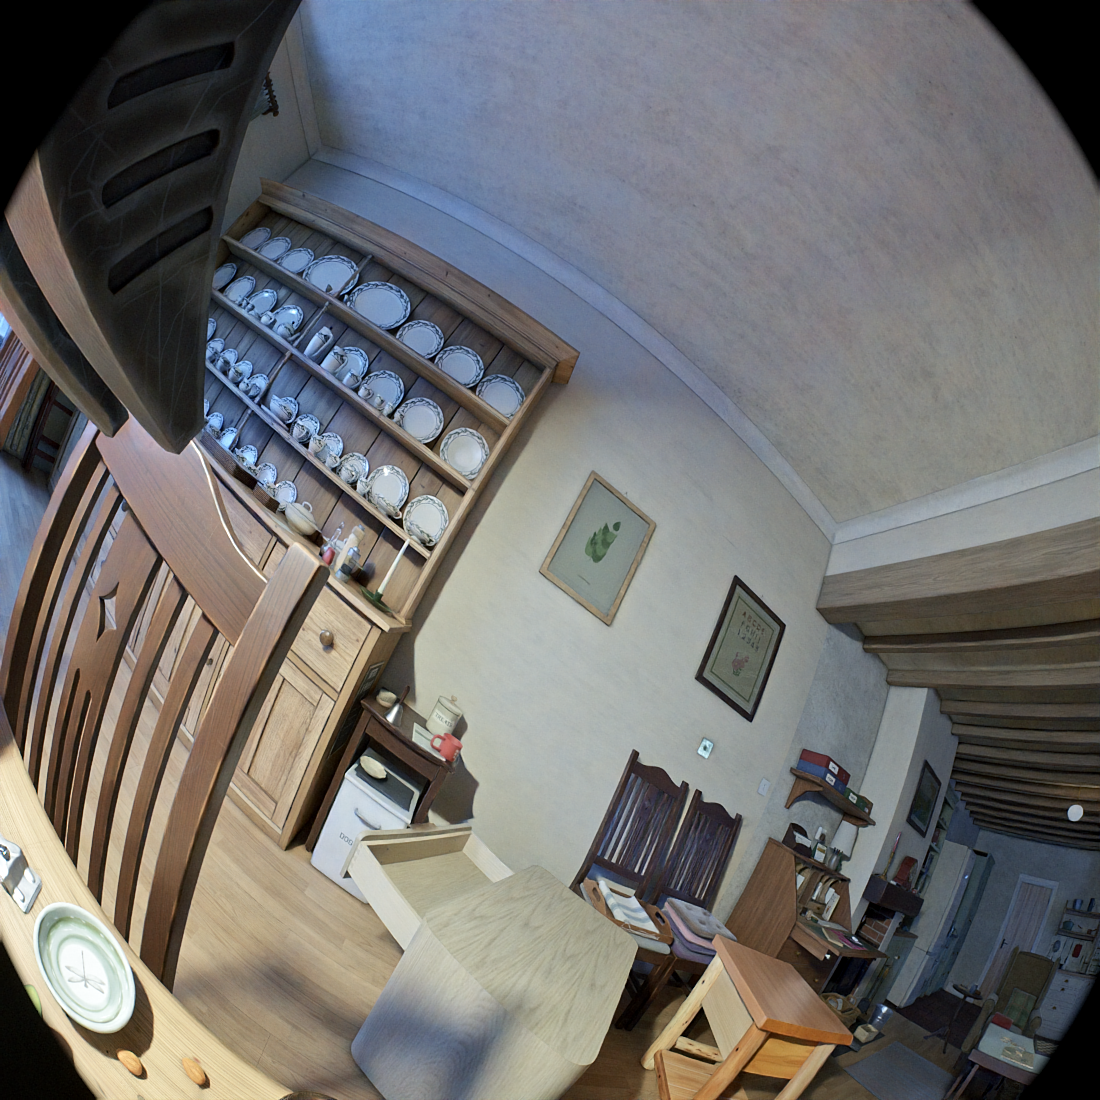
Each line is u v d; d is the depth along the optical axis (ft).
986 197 1.203
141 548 0.715
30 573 0.416
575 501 6.551
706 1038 4.255
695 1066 3.004
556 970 2.437
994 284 1.872
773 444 7.409
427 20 2.733
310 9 2.021
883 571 6.023
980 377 2.918
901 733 7.236
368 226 5.254
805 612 7.574
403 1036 1.793
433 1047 1.720
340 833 3.935
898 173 2.036
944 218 1.943
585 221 5.688
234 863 2.738
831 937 4.414
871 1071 2.800
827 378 5.296
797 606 7.525
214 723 0.707
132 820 0.538
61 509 0.544
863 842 6.750
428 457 5.400
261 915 2.487
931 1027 3.902
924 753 6.807
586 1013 2.050
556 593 6.329
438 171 5.863
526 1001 1.927
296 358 5.243
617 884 6.073
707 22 1.908
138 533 0.716
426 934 2.113
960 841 9.884
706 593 6.978
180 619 3.516
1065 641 2.417
